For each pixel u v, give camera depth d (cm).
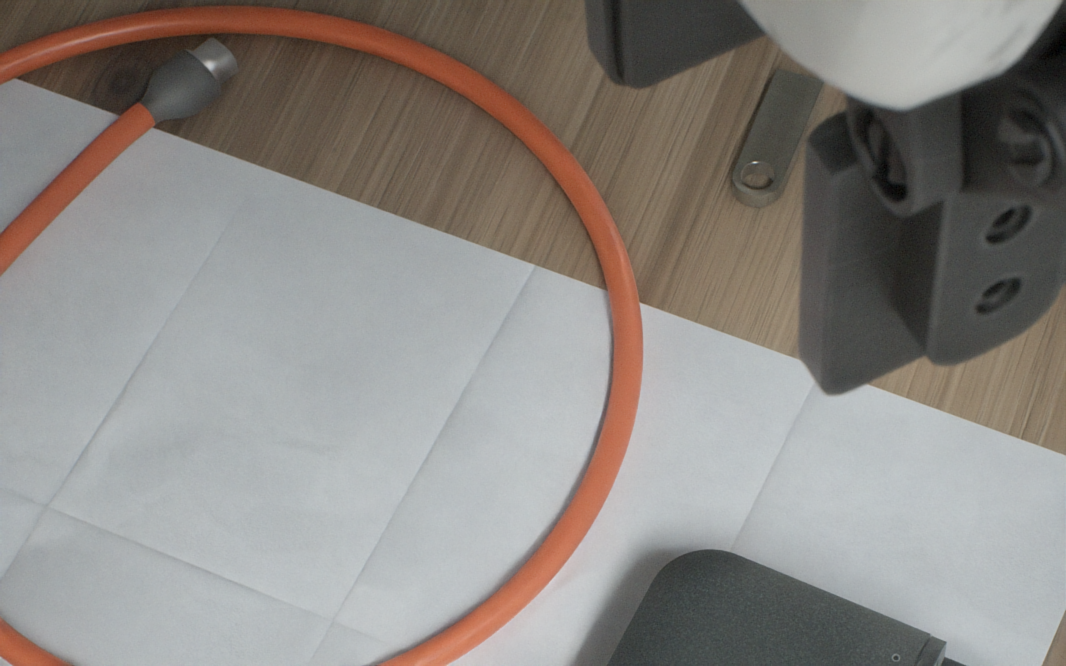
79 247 62.4
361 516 58.6
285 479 59.1
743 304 61.0
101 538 58.6
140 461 59.5
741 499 58.4
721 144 63.2
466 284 61.5
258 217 62.6
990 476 58.5
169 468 59.4
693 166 62.9
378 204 62.7
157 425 59.9
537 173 63.0
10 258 61.8
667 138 63.3
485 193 62.7
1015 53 19.2
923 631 53.7
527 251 61.9
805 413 59.4
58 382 60.6
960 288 25.3
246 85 64.6
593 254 61.8
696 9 28.5
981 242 24.7
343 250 62.1
